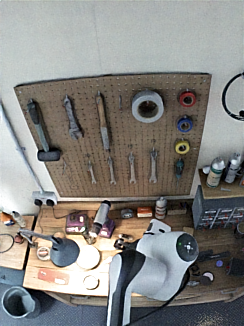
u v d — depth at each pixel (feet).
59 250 2.886
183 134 3.355
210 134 3.432
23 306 5.908
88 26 2.335
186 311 5.633
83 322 5.620
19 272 4.664
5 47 2.472
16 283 5.841
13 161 4.029
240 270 3.560
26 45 2.478
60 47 2.523
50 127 3.328
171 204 4.688
